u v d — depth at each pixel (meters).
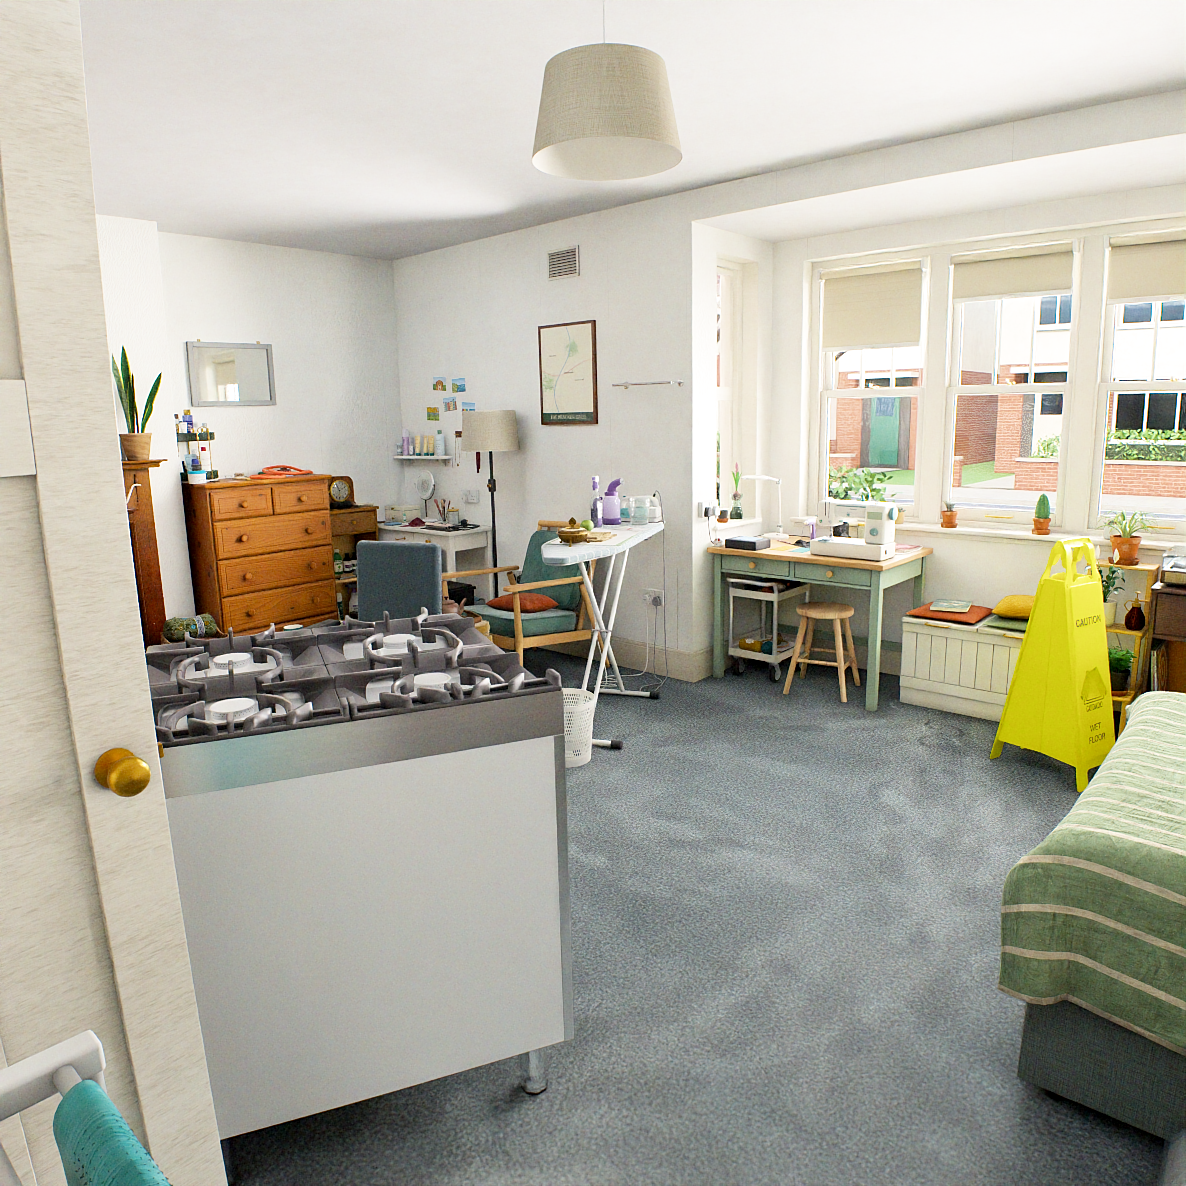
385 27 2.360
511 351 5.265
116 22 2.232
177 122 3.032
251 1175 1.619
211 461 4.879
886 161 3.568
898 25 2.398
